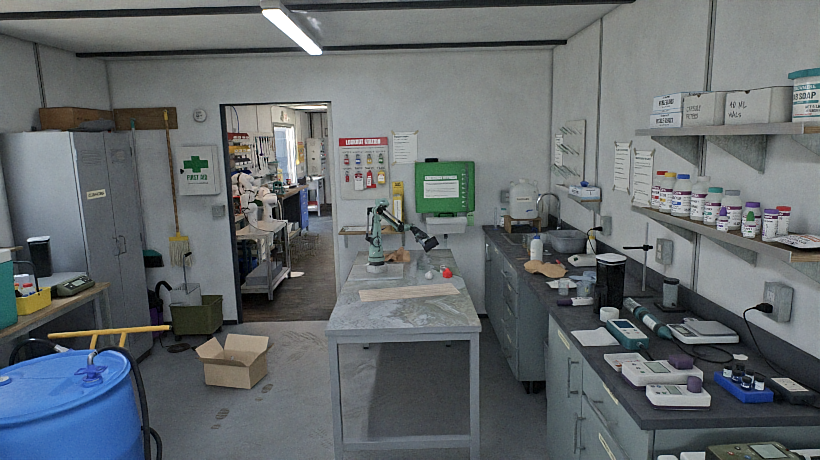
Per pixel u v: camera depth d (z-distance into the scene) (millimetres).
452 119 4387
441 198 4272
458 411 3097
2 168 3190
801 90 1331
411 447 2444
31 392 1603
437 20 3152
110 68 4315
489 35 3658
